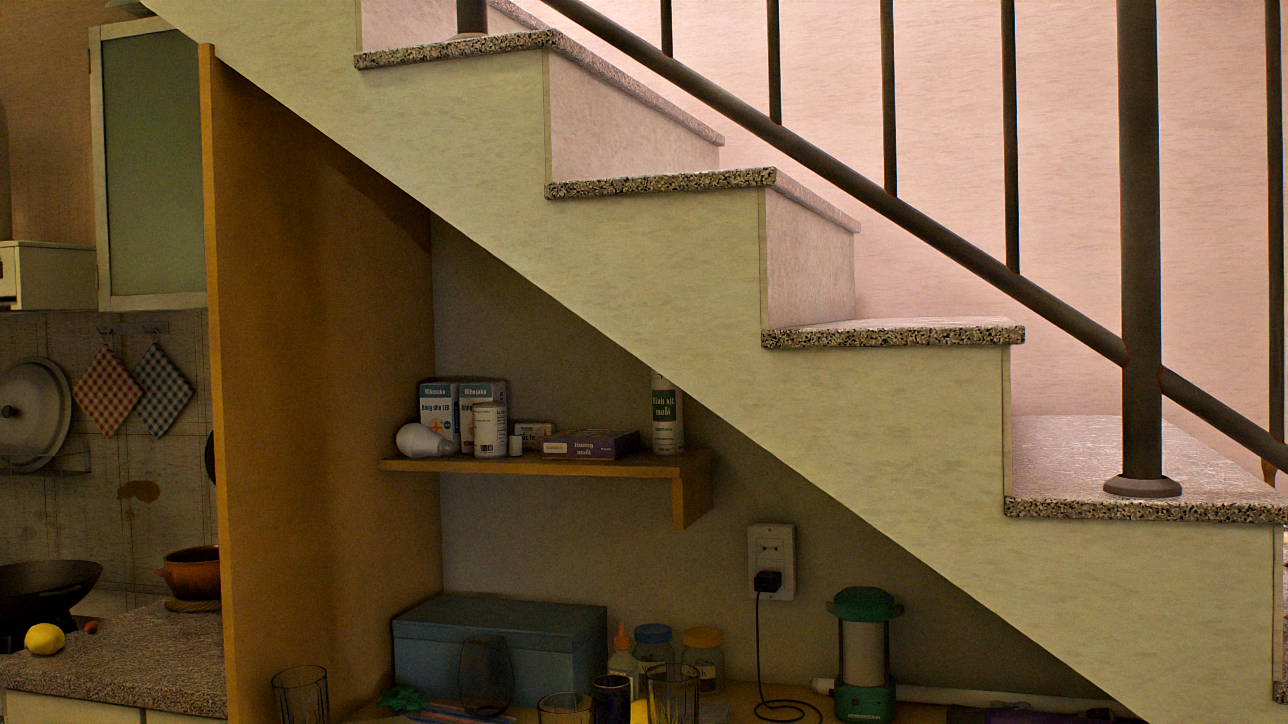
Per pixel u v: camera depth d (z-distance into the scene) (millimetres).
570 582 1862
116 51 2089
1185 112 1782
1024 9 1858
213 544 2478
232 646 1399
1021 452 1392
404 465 1724
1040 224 1867
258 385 1454
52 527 2642
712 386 1179
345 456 1652
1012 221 1106
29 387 2574
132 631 2093
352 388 1673
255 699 1435
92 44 2100
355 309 1684
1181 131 1786
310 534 1562
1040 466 1269
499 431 1718
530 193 1239
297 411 1537
